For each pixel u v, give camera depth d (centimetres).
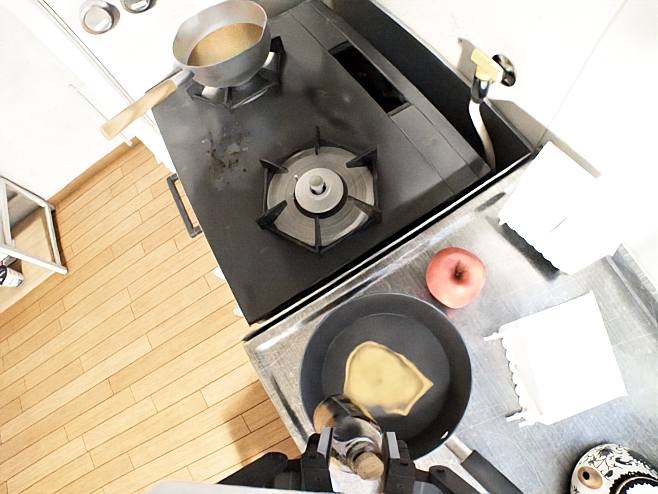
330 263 54.6
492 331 44.4
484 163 56.6
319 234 53.4
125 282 147.2
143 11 64.5
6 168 134.7
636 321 41.5
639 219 37.9
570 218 34.4
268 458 16.7
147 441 124.0
